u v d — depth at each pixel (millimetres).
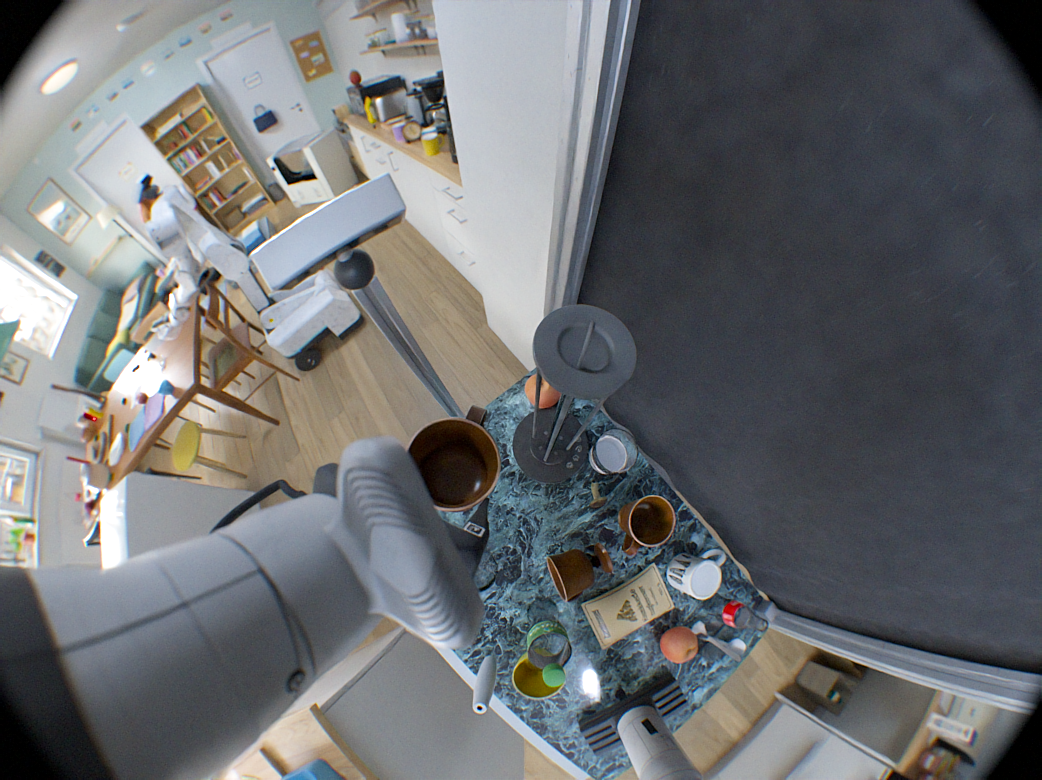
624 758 330
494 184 682
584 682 419
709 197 184
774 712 760
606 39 110
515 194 645
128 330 1506
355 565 88
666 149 178
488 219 842
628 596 466
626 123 187
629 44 118
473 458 325
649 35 109
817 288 152
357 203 119
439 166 1038
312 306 1410
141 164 1084
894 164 56
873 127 53
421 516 93
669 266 271
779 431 264
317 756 288
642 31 110
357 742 366
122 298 1605
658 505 486
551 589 501
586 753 344
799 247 144
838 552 232
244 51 1080
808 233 132
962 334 59
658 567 507
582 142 195
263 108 1745
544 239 686
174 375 864
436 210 1428
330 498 111
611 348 219
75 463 752
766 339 223
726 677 389
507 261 935
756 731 732
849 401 167
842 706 542
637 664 428
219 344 1267
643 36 113
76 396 928
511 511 561
